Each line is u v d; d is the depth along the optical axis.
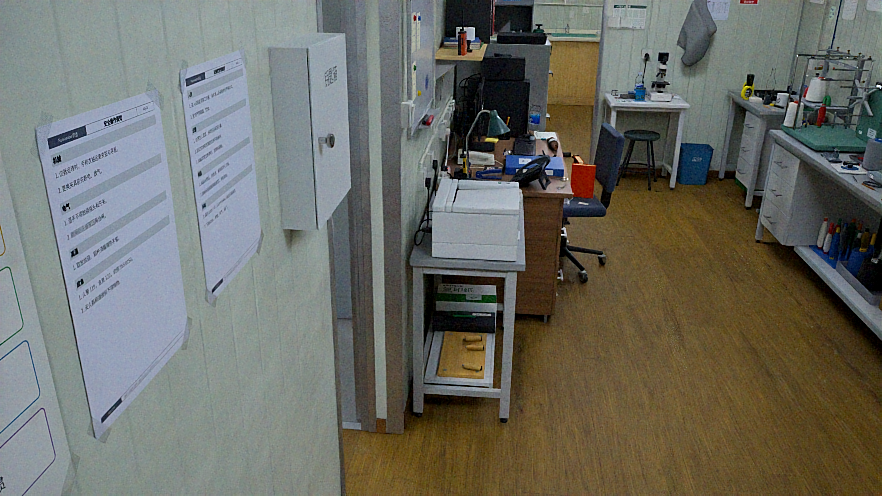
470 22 3.956
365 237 2.648
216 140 0.919
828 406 3.189
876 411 3.156
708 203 5.882
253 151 1.055
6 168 0.535
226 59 0.938
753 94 6.113
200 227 0.882
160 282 0.785
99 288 0.665
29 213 0.563
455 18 3.956
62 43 0.595
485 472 2.751
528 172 3.620
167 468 0.825
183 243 0.840
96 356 0.665
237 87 0.981
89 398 0.657
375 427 2.968
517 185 2.955
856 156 4.114
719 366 3.497
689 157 6.266
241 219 1.020
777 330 3.849
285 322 1.259
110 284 0.684
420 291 2.848
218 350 0.961
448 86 4.445
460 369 3.094
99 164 0.656
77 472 0.645
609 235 5.162
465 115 4.932
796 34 6.066
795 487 2.690
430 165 3.330
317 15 1.365
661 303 4.139
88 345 0.651
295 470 1.368
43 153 0.575
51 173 0.587
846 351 3.647
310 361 1.442
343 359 3.517
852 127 5.037
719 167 6.554
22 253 0.555
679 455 2.859
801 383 3.362
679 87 6.321
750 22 6.065
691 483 2.706
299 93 1.123
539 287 3.818
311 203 1.191
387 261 2.677
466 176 3.771
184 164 0.833
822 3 5.614
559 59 9.677
